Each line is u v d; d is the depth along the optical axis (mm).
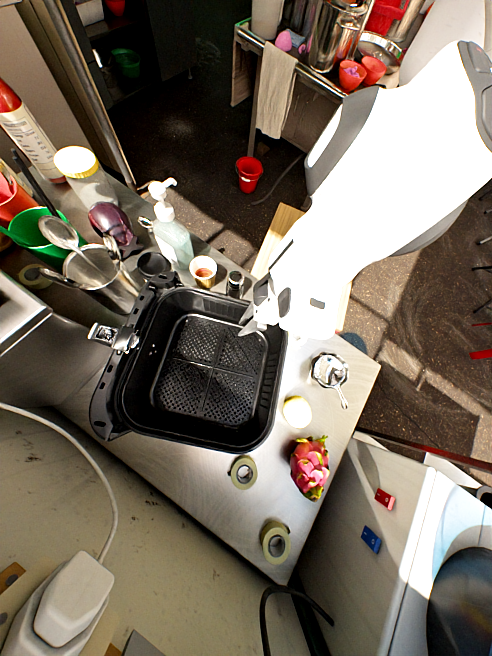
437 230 208
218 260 537
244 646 244
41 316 253
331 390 480
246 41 980
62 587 130
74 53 900
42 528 215
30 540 200
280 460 419
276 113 1117
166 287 369
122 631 186
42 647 113
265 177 1849
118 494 322
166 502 380
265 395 382
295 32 1102
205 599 264
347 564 354
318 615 344
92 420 278
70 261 355
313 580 389
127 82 1764
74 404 393
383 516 351
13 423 310
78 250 352
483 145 102
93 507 275
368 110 150
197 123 1921
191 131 1876
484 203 2255
